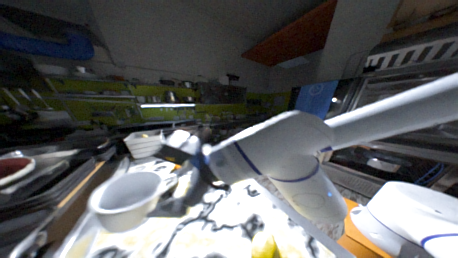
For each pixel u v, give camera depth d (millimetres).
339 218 156
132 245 321
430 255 281
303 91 1380
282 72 3659
